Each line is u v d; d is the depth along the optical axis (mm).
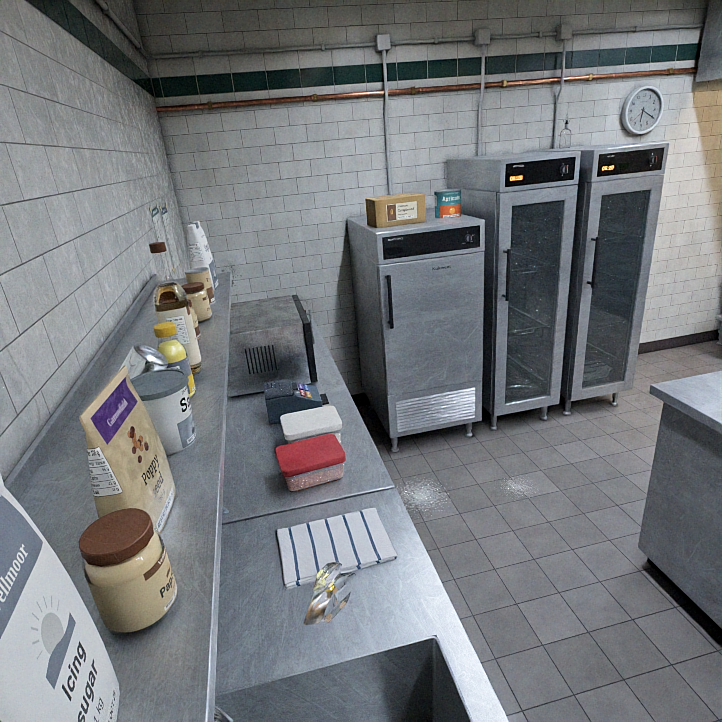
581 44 3253
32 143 1012
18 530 346
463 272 2812
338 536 1311
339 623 1076
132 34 2457
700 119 3630
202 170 3039
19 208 904
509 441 3254
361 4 2900
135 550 457
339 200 3282
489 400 3284
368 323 3196
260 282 3368
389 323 2792
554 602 2115
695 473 1830
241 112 2969
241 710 980
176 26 2746
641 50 3349
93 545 455
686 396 1829
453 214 2870
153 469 623
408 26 2995
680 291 4162
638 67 3390
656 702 1717
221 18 2778
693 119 3618
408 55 3053
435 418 3139
